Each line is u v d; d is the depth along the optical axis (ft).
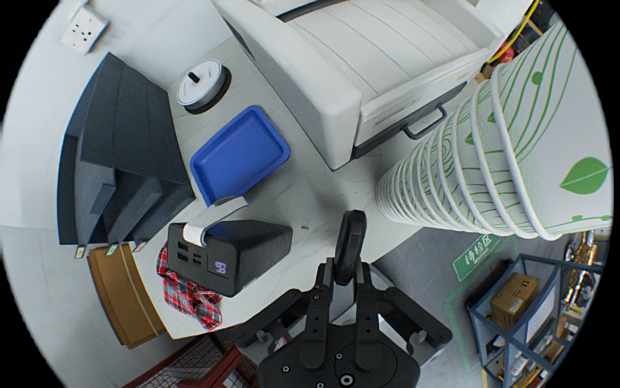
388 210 0.709
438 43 0.450
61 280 0.795
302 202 0.900
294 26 0.557
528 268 2.108
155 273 1.029
